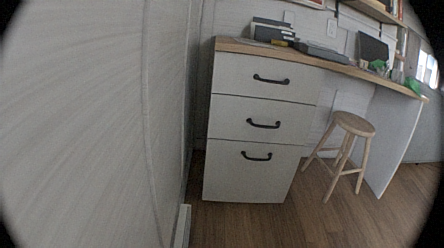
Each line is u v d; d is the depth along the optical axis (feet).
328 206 3.310
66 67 0.373
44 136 0.322
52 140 0.352
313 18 3.348
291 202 3.427
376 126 3.790
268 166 2.792
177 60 1.865
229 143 2.629
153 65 1.012
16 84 0.221
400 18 2.465
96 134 0.567
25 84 0.247
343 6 3.140
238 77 2.246
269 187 2.975
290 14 3.328
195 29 3.034
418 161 4.260
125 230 0.809
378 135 3.695
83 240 0.450
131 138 0.894
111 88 0.641
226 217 3.079
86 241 0.466
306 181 3.964
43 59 0.286
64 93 0.384
